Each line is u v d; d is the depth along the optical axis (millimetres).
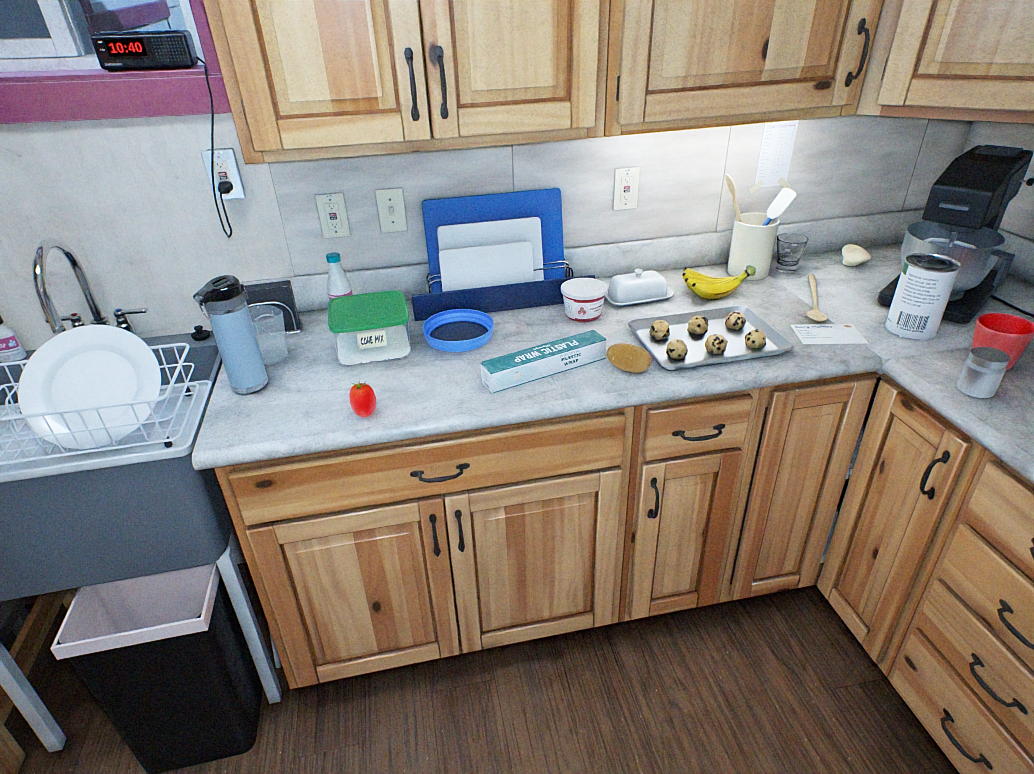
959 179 1570
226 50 1251
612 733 1754
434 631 1760
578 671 1906
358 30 1259
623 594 1856
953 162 1626
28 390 1350
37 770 1735
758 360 1551
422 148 1410
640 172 1847
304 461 1390
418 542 1581
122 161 1586
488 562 1653
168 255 1716
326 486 1428
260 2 1214
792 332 1660
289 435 1358
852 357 1550
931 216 1605
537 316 1779
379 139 1364
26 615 2026
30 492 1340
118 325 1724
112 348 1397
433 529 1521
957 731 1515
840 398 1602
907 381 1481
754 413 1600
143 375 1385
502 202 1795
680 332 1676
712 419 1554
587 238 1918
